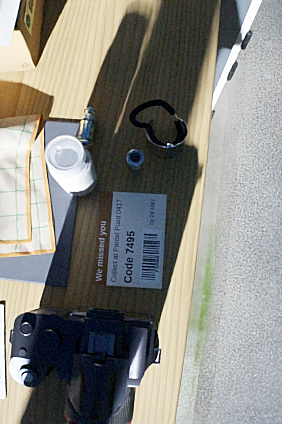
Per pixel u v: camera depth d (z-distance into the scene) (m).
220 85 0.972
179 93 0.439
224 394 1.227
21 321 0.319
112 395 0.299
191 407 1.221
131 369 0.313
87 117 0.413
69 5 0.460
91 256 0.408
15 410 0.381
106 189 0.420
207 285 1.288
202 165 0.424
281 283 1.287
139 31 0.453
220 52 0.802
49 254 0.406
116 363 0.302
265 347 1.252
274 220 1.324
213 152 1.364
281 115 1.389
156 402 0.383
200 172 0.423
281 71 1.420
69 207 0.414
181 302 0.400
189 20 0.456
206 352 1.250
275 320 1.267
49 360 0.314
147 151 0.427
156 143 0.409
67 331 0.318
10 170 0.418
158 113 0.434
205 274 1.294
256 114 1.389
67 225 0.411
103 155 0.426
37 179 0.418
